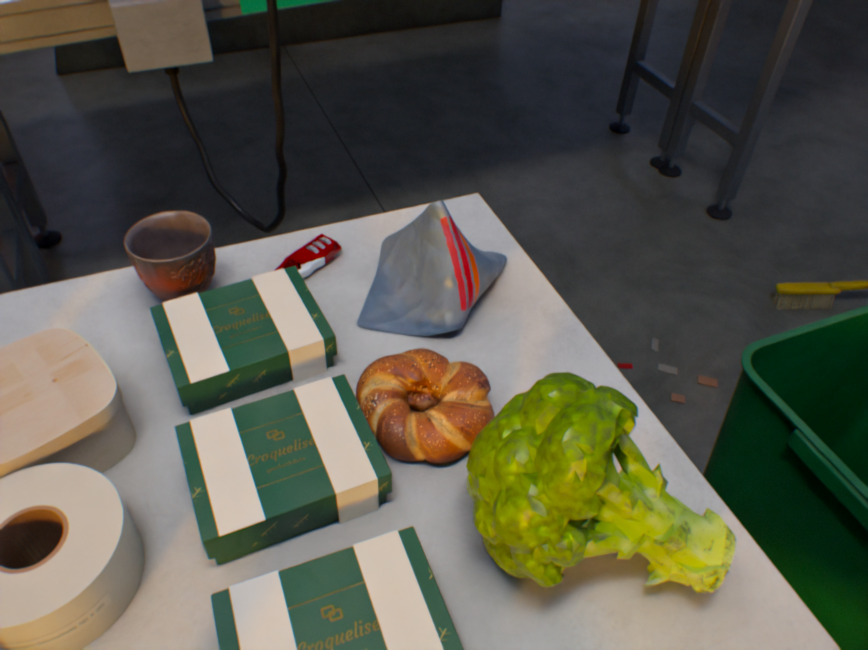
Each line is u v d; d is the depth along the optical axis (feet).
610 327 5.837
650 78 7.466
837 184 7.542
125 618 1.476
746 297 6.165
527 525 1.305
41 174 7.190
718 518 1.478
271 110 8.312
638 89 9.023
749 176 7.601
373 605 1.380
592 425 1.288
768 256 6.597
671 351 5.659
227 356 1.843
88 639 1.424
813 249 6.698
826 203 7.272
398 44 9.787
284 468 1.600
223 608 1.367
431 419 1.747
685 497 1.731
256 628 1.340
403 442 1.730
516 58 9.581
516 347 2.083
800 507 2.720
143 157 7.483
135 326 2.094
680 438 5.036
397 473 1.754
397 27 10.068
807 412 3.443
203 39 3.816
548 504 1.296
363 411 1.804
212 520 1.501
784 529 2.850
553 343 2.100
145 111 8.198
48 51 9.267
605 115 8.490
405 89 8.813
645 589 1.558
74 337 1.781
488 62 9.460
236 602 1.375
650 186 7.395
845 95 9.091
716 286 6.260
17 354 1.734
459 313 2.068
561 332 2.135
